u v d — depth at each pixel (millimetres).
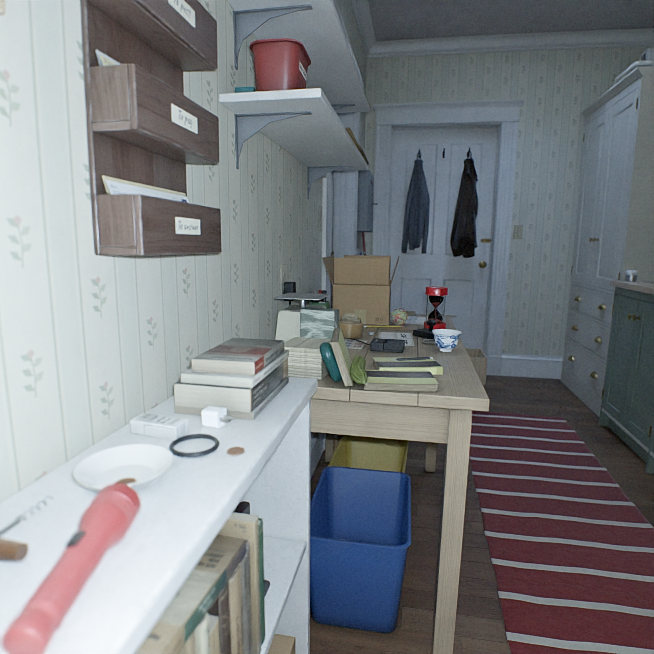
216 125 843
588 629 1265
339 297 1846
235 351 800
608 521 1781
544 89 3443
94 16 608
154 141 681
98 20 616
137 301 760
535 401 3209
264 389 779
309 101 1010
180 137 718
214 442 632
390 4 2987
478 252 3817
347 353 1143
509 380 3711
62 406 602
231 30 1073
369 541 1613
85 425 647
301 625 1035
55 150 569
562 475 2152
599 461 2304
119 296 712
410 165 3813
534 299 3714
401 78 3623
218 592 542
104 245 643
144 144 701
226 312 1128
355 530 1617
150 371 807
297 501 982
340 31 1180
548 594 1401
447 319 1998
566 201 3546
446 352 1378
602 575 1481
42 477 536
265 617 783
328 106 1060
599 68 3348
